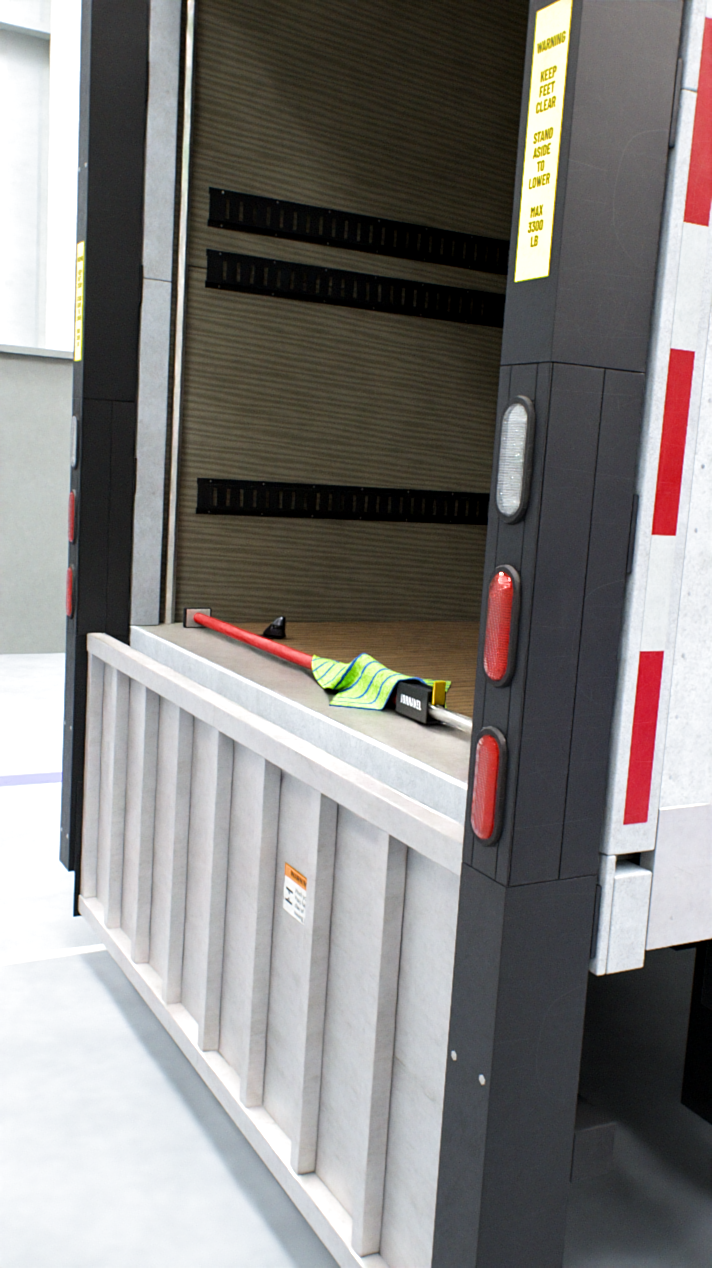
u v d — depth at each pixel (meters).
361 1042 2.360
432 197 4.363
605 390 1.718
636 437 1.759
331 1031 2.476
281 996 2.696
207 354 4.043
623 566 1.785
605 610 1.782
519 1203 1.883
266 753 2.633
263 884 2.704
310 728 2.785
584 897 1.851
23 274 10.649
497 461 1.766
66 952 4.084
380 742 2.532
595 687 1.796
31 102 10.466
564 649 1.756
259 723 2.727
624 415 1.742
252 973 2.730
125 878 3.730
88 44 3.665
